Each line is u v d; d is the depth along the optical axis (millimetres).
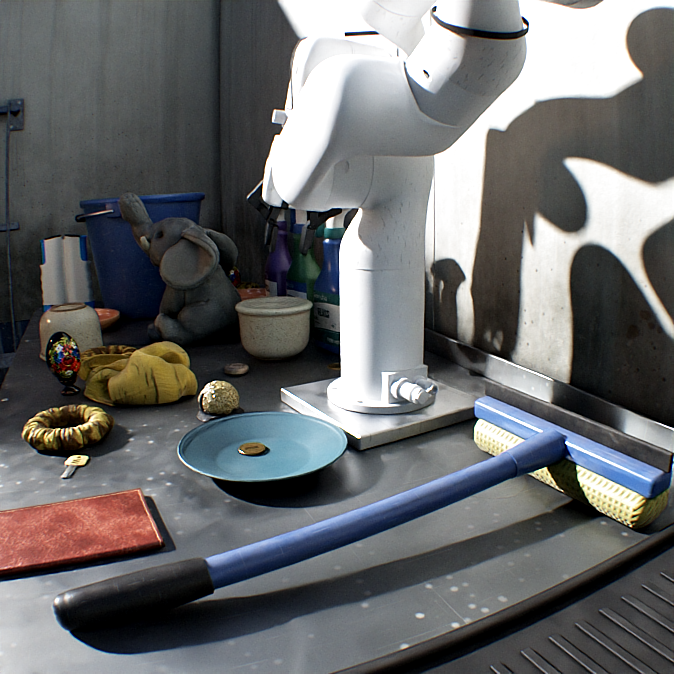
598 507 440
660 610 313
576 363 670
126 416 683
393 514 405
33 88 1853
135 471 542
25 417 669
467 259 851
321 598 364
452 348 886
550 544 413
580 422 475
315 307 960
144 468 549
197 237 951
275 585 378
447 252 896
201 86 2114
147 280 1197
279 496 502
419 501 415
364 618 344
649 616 307
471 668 288
